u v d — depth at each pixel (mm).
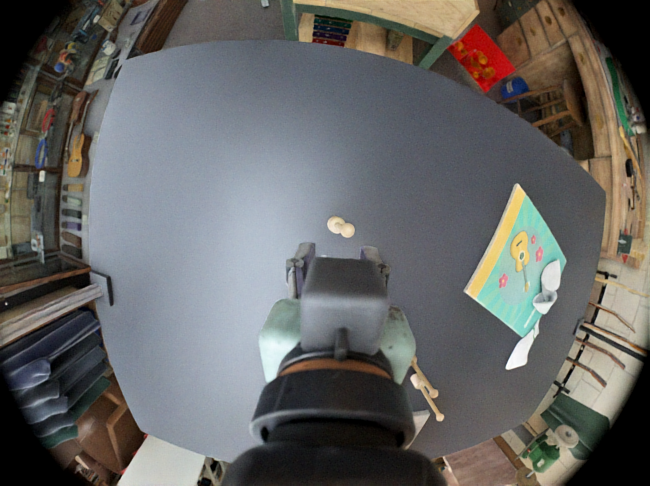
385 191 290
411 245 301
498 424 402
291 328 67
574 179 307
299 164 280
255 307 302
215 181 277
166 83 249
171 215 279
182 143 266
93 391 623
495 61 967
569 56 466
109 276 281
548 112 907
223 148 271
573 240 327
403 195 292
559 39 424
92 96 700
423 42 1055
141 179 268
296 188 284
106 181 262
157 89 249
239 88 260
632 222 357
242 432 339
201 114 262
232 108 264
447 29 352
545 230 307
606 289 592
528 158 294
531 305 327
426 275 309
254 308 302
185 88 253
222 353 310
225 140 270
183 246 285
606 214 423
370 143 280
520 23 676
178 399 322
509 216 297
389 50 667
